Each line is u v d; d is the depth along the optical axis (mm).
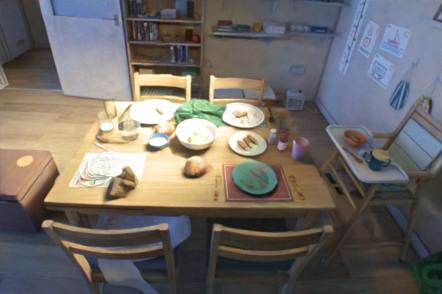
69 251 855
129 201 985
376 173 1231
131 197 1002
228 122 1449
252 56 3017
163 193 1030
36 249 1500
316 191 1082
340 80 2729
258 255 871
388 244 1477
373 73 2177
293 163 1227
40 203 1593
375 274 1486
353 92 2478
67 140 2407
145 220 1233
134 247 1113
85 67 2887
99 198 987
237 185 1056
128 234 753
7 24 3883
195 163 1108
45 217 1648
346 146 1407
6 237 1544
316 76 3176
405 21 1813
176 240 1064
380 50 2092
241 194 1043
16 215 1470
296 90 3101
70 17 2591
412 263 1486
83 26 2630
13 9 3992
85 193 1002
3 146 2269
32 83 3369
